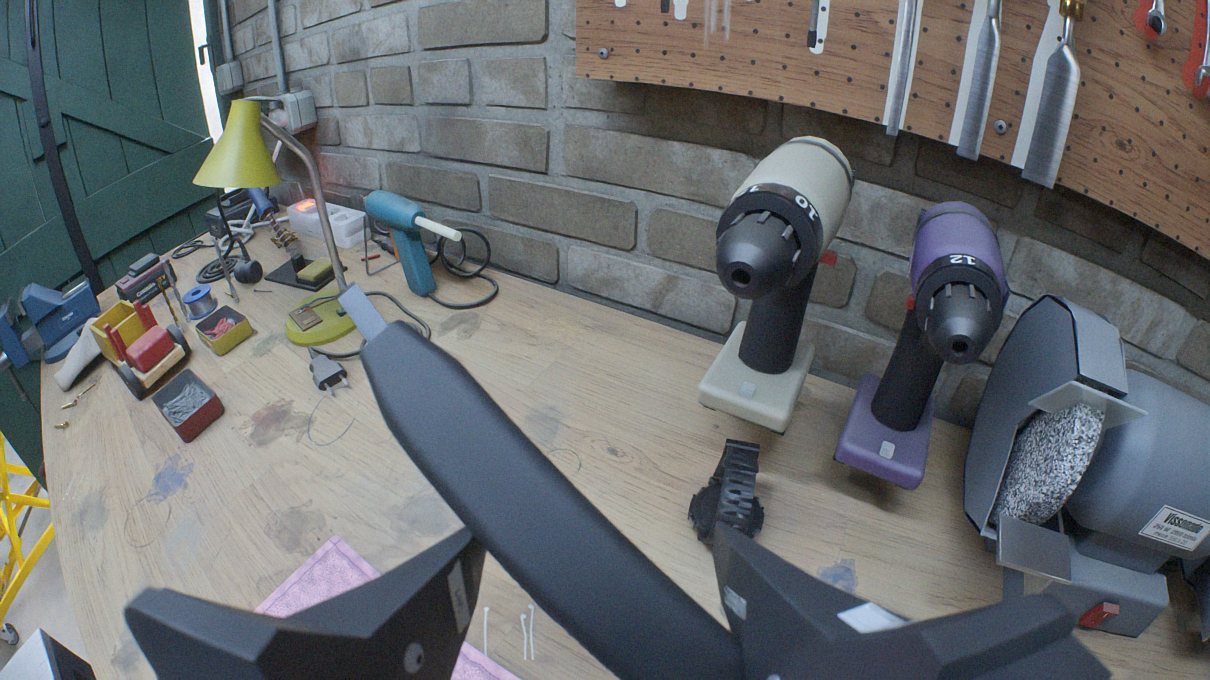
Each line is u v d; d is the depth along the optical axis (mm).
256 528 304
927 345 271
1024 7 198
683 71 358
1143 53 155
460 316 553
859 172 369
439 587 84
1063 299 214
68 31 424
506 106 515
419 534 322
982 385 390
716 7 315
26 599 625
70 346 457
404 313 557
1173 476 152
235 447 368
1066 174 237
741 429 417
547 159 525
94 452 325
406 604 71
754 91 339
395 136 632
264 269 662
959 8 226
